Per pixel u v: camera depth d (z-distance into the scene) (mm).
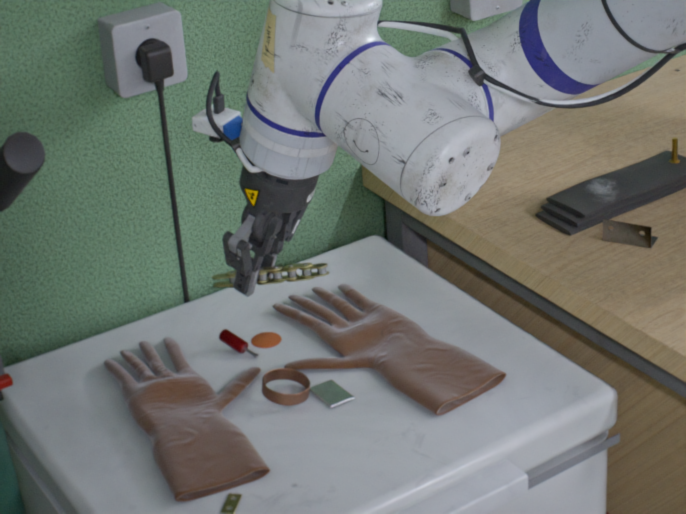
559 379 1494
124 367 1526
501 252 1647
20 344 1622
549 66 1236
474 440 1396
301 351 1557
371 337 1561
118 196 1653
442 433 1409
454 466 1360
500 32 1280
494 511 1415
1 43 1501
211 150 1718
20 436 1422
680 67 2154
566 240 1659
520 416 1433
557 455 1447
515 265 1630
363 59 1226
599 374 1660
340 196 1866
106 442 1394
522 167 1846
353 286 1689
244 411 1449
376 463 1364
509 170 1838
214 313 1635
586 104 1256
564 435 1440
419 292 1673
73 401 1463
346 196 1872
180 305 1655
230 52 1694
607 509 1723
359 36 1241
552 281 1578
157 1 1611
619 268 1594
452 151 1169
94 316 1678
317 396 1470
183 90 1668
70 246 1630
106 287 1678
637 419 1621
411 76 1217
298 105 1256
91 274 1659
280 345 1569
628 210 1716
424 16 1865
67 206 1612
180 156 1692
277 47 1249
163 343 1573
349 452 1381
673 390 1483
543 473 1443
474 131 1181
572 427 1445
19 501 1347
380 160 1199
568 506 1490
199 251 1750
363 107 1204
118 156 1638
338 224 1878
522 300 1753
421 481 1338
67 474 1342
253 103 1291
